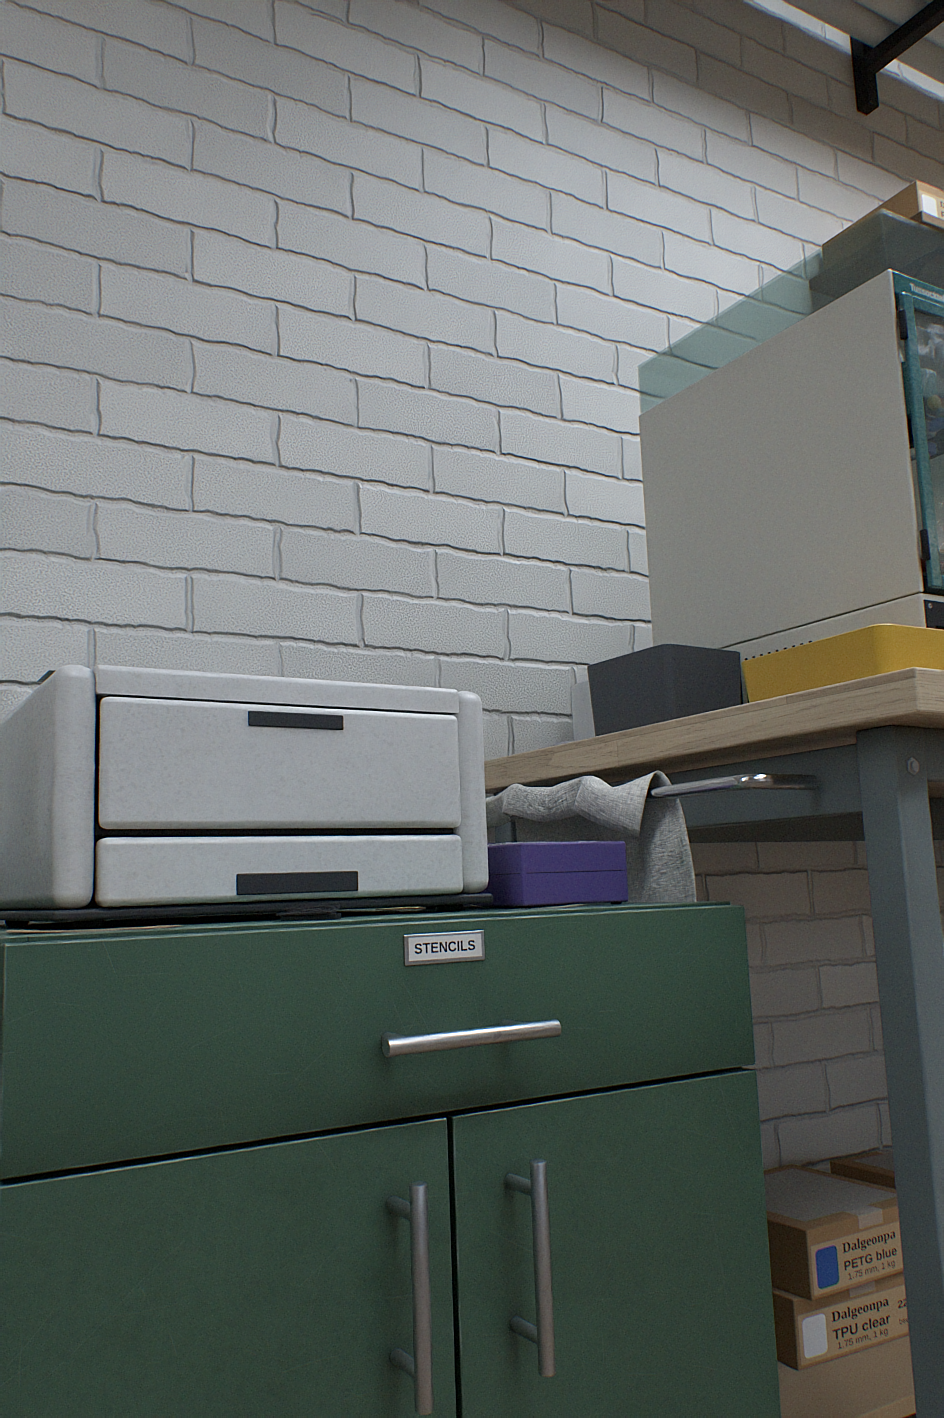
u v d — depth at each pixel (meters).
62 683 0.801
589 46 1.826
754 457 1.298
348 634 1.444
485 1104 0.804
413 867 0.914
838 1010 1.792
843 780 0.986
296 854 0.864
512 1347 0.786
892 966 0.927
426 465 1.543
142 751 0.816
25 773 0.889
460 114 1.666
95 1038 0.675
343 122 1.557
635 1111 0.869
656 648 1.205
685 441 1.402
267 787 0.860
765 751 1.107
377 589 1.475
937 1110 0.897
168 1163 0.686
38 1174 0.663
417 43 1.644
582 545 1.664
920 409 1.126
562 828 1.237
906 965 0.915
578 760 1.263
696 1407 0.857
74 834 0.788
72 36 1.371
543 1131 0.824
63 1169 0.656
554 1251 0.814
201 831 0.849
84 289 1.332
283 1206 0.719
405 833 0.938
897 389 1.130
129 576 1.309
